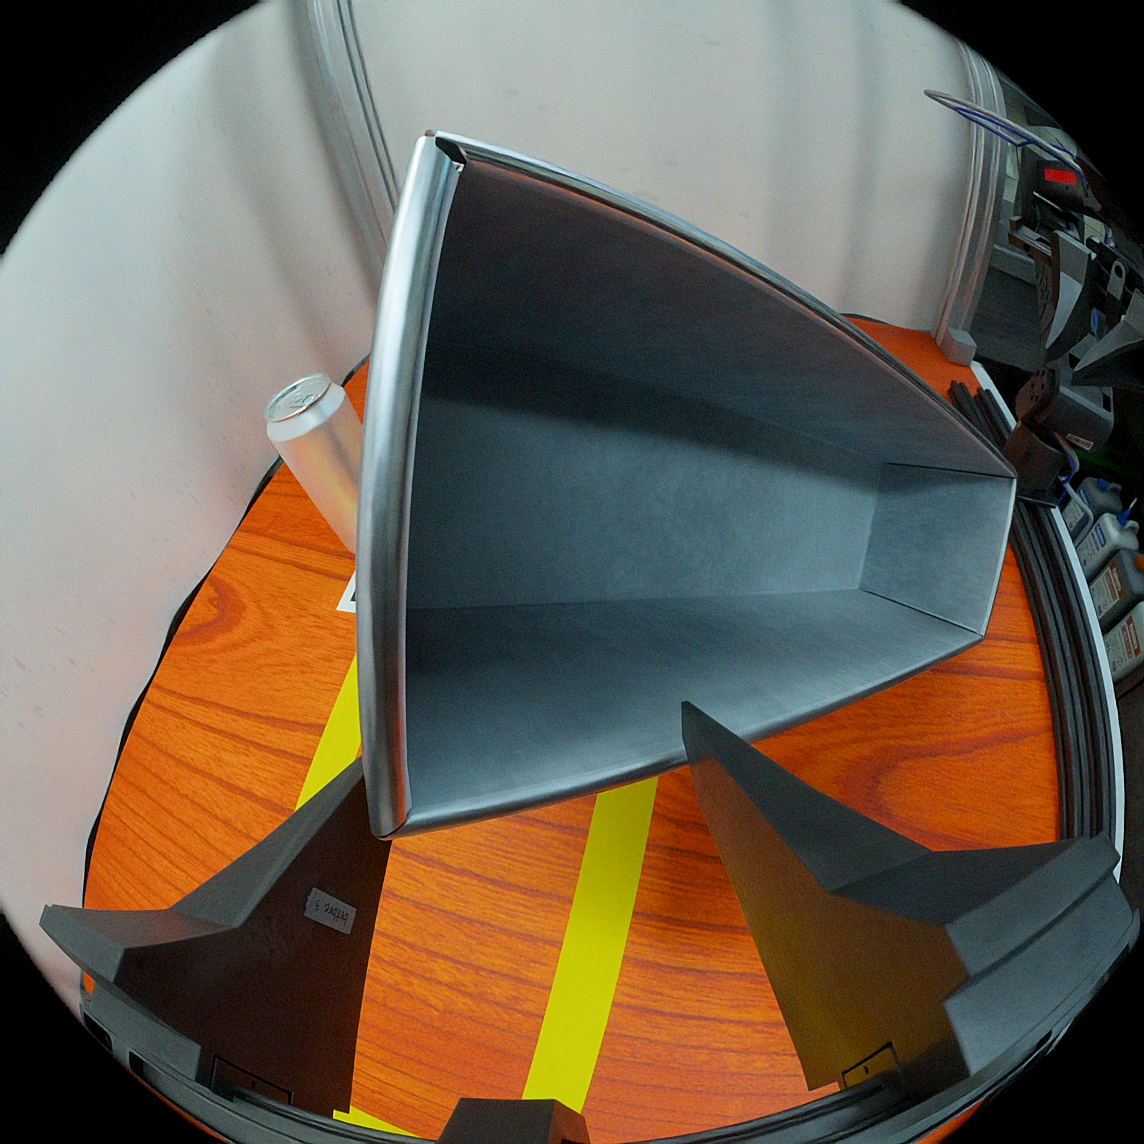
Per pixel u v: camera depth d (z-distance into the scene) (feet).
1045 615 0.918
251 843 0.914
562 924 0.793
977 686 0.921
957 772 0.827
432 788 0.272
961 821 0.768
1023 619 0.986
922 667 0.600
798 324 0.329
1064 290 0.430
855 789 0.857
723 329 0.375
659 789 0.922
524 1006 0.705
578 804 0.924
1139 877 1.427
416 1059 0.638
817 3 0.676
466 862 0.877
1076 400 0.775
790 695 0.465
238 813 0.958
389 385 0.185
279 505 1.566
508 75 1.285
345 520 1.201
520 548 0.602
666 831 0.873
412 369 0.188
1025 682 0.896
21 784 0.664
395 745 0.229
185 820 0.947
